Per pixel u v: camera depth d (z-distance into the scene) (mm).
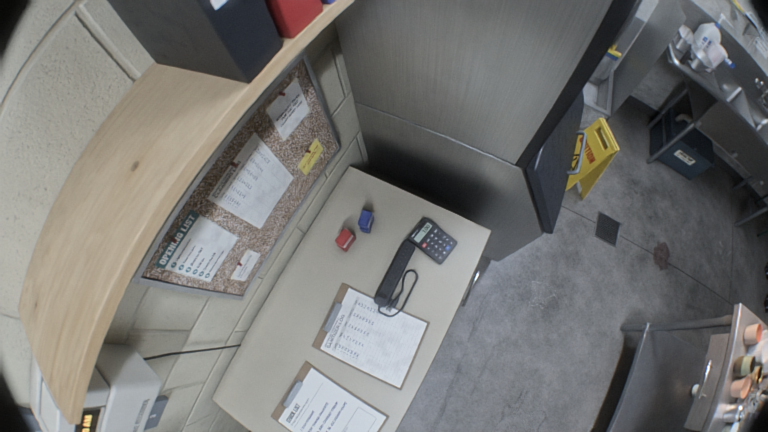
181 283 516
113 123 265
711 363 639
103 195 226
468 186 939
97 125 266
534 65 440
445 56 524
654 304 1446
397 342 824
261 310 884
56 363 161
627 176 1781
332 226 976
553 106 492
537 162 704
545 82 458
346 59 668
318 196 968
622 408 1053
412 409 1372
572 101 457
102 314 186
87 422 226
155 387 380
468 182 916
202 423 791
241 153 539
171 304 522
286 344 841
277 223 778
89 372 174
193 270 537
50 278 196
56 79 182
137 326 443
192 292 552
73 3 151
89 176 238
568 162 981
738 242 1494
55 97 191
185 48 234
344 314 863
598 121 1271
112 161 241
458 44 483
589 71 387
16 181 168
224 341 773
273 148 626
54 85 183
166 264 461
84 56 206
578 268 1581
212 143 249
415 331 833
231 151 513
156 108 262
